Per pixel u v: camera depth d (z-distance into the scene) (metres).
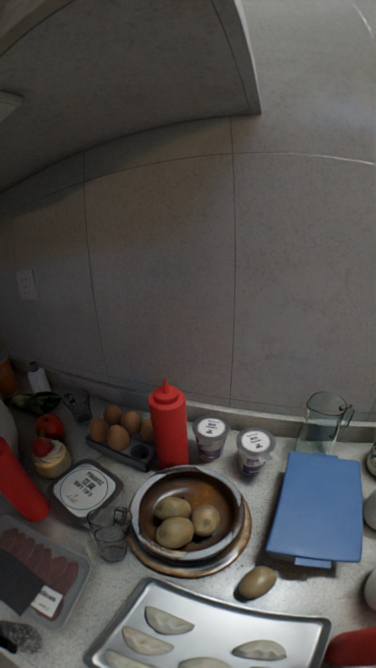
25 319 0.619
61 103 0.186
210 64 0.148
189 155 0.327
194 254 0.392
